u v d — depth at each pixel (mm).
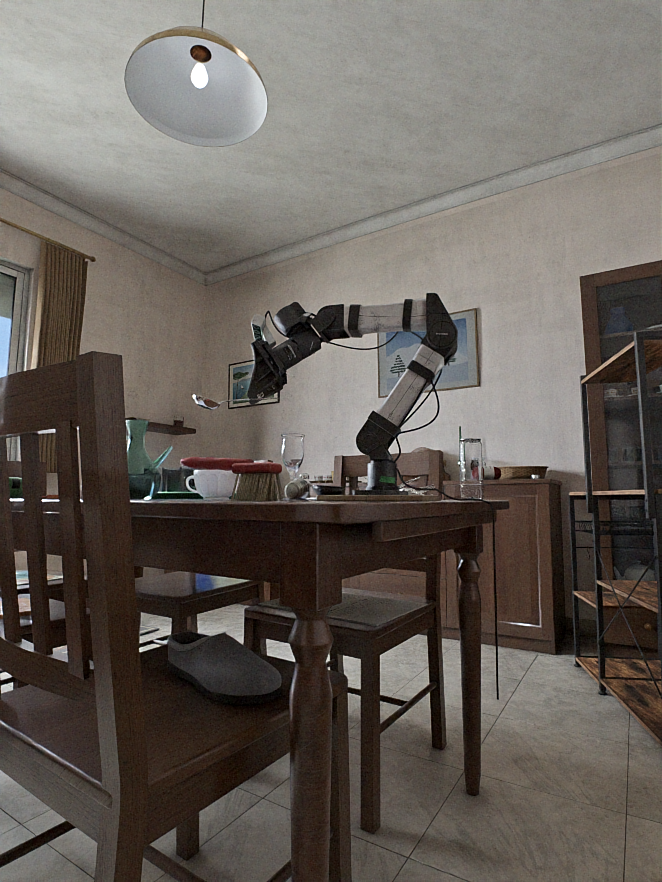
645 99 2457
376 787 1104
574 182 2910
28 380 575
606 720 1632
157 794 528
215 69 1571
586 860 984
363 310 1062
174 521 816
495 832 1081
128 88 1475
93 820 528
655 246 2652
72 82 2369
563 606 2660
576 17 2027
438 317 1000
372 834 1080
